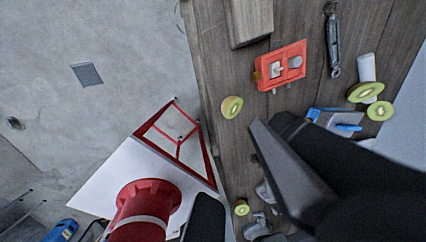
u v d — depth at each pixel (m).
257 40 0.215
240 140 0.318
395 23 0.256
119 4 0.805
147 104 1.092
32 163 1.147
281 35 0.232
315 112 0.294
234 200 0.420
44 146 1.104
